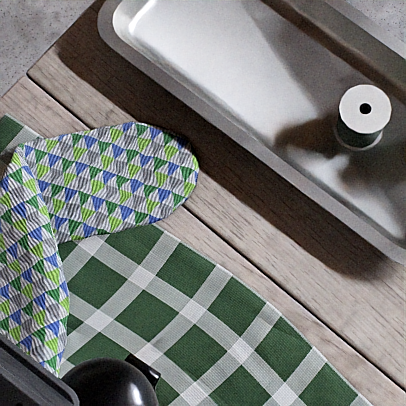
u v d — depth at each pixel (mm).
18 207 614
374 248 629
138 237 631
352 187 635
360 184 635
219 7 666
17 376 270
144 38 661
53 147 642
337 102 648
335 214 612
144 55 643
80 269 627
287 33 660
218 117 628
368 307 620
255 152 622
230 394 607
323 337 616
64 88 657
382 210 631
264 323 617
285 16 663
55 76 660
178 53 658
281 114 647
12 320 612
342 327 617
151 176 637
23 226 614
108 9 647
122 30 654
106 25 644
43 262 610
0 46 1477
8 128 650
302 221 634
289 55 657
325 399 605
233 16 664
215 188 640
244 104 649
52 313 605
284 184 640
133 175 638
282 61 656
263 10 665
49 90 658
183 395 608
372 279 624
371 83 651
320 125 645
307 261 628
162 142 643
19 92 657
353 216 611
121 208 632
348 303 621
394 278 624
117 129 646
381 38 639
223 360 612
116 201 633
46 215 617
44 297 607
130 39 658
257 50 658
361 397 605
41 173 638
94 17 669
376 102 612
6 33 1482
